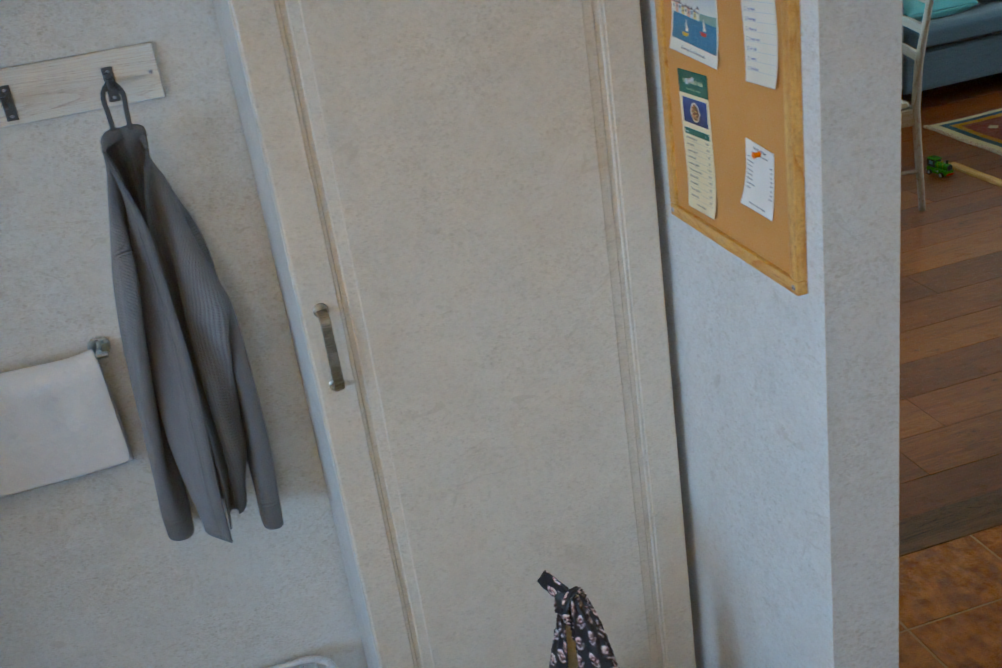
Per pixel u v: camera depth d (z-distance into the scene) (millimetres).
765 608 2038
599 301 2029
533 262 1966
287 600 2498
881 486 1727
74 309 2145
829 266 1560
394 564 2106
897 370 1657
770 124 1578
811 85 1476
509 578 2187
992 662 2593
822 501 1729
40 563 2306
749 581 2077
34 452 2138
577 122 1898
